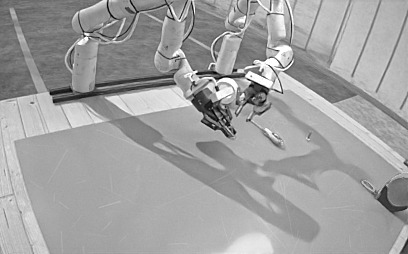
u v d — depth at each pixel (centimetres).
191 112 122.0
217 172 95.1
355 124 155.6
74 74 107.4
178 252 67.0
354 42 506.5
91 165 83.7
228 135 94.6
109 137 96.4
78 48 100.5
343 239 80.6
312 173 106.3
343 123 151.9
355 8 483.3
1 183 67.2
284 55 107.2
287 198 91.9
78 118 100.8
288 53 107.9
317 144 125.2
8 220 59.0
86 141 91.8
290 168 105.8
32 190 69.3
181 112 120.2
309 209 89.5
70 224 64.9
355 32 498.8
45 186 71.9
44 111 98.9
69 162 82.1
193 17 84.6
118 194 77.5
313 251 75.0
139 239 67.4
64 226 63.9
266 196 90.7
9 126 86.8
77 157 84.7
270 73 103.5
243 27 131.0
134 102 118.4
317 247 76.5
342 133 141.0
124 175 84.0
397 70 450.2
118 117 107.3
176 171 91.0
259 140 116.6
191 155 99.2
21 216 61.6
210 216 79.1
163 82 134.5
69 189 73.9
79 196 73.0
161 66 98.0
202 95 95.0
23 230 58.6
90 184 77.6
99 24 98.8
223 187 89.9
